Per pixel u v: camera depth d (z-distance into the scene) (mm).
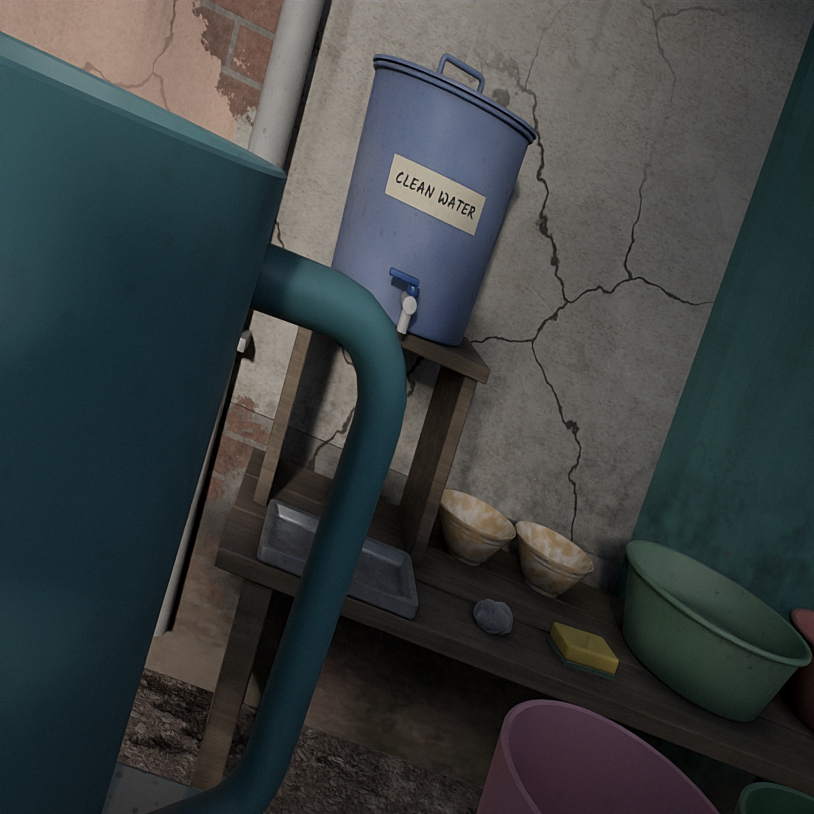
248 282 146
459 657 1160
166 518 145
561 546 1543
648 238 1534
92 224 107
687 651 1286
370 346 185
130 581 140
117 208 108
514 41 1443
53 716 134
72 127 100
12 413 108
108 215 108
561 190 1503
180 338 127
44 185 101
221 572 1599
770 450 1710
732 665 1260
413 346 1236
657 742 1758
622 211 1520
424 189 1173
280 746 206
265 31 1408
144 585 146
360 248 1223
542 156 1488
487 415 1580
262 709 207
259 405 1541
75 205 104
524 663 1179
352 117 1448
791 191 1618
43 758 136
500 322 1545
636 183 1511
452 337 1272
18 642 122
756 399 1700
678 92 1483
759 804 255
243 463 1558
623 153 1498
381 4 1414
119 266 112
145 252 114
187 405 137
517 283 1532
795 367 1682
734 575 1773
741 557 1766
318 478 1499
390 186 1188
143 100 200
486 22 1433
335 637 1646
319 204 1474
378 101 1211
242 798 207
